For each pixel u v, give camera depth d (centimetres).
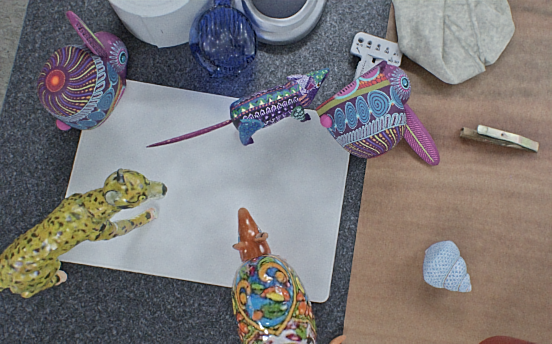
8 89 91.6
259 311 74.1
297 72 92.0
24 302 85.6
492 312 84.9
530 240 86.8
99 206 74.2
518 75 91.6
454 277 80.5
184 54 92.7
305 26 91.2
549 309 85.0
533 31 92.9
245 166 88.8
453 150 89.4
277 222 87.1
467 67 89.3
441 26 88.9
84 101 81.9
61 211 74.2
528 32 92.8
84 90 81.1
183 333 84.6
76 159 89.1
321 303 85.3
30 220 87.8
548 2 93.7
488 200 87.9
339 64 92.2
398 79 84.4
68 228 73.5
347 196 88.3
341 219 87.6
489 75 91.6
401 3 91.4
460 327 84.5
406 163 89.1
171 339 84.5
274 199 87.8
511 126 90.1
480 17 90.0
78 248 86.6
